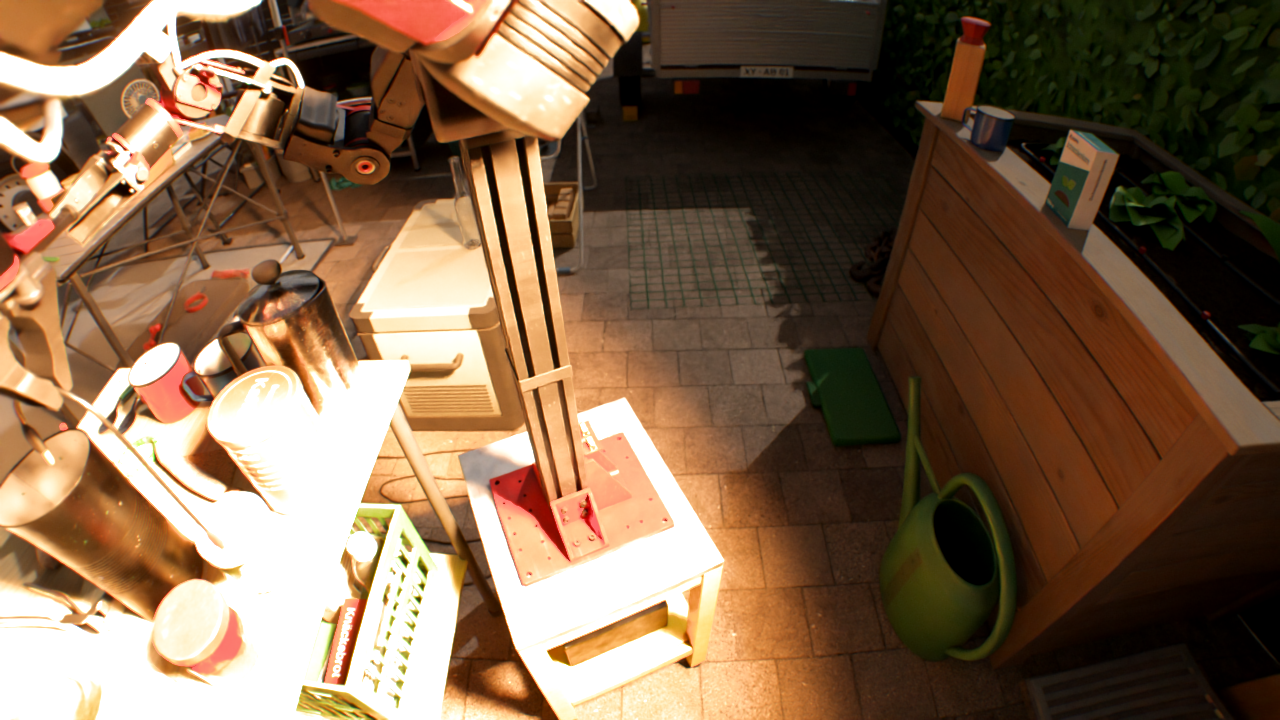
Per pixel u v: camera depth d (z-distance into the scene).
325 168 0.596
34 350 0.265
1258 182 1.034
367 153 0.602
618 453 0.940
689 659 1.086
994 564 0.970
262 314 0.539
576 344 1.881
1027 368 1.008
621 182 2.772
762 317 1.953
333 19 0.202
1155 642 1.023
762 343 1.853
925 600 1.013
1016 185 0.966
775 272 2.150
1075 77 1.665
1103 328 0.788
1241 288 0.832
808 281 2.102
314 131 0.556
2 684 0.222
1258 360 0.684
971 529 1.105
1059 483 0.904
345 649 0.776
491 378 1.459
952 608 0.955
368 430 0.646
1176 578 0.831
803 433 1.570
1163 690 0.920
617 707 1.062
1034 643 0.950
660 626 1.030
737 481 1.462
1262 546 0.766
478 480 0.919
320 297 0.576
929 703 1.020
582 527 0.833
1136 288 0.721
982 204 1.137
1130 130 1.296
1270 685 0.834
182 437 0.641
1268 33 0.991
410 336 1.365
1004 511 1.080
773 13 2.441
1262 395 0.627
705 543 0.823
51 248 1.229
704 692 1.078
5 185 2.472
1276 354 0.695
